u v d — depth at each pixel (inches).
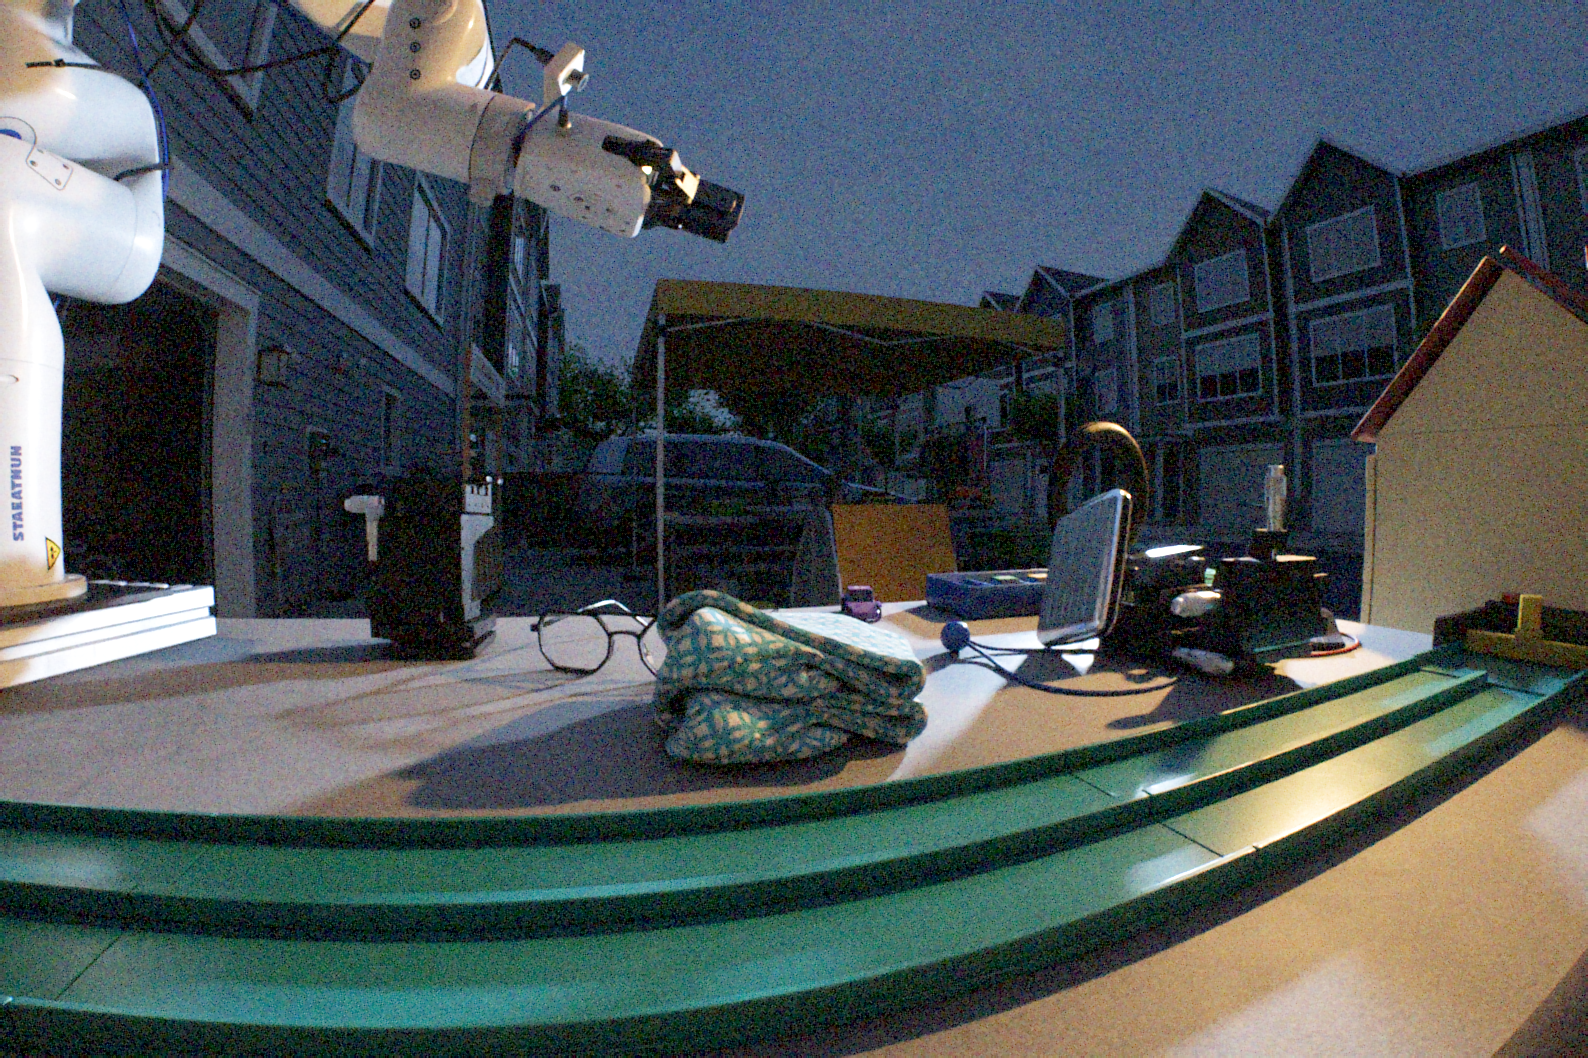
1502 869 5.11
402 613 16.42
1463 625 13.49
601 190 18.18
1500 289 15.08
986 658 17.01
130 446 195.37
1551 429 13.95
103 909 4.52
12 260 10.79
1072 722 12.01
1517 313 14.65
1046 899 6.15
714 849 7.51
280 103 146.22
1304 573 13.50
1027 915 5.90
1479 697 10.08
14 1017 2.95
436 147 16.79
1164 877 6.25
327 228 192.25
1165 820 7.52
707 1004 4.45
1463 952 4.14
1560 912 4.19
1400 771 7.71
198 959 4.35
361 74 201.30
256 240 144.76
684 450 328.77
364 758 9.81
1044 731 11.64
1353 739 9.03
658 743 11.46
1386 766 7.96
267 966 4.50
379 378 262.53
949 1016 4.76
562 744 11.21
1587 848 4.97
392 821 7.02
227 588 147.00
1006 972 5.12
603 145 17.68
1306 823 6.32
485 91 17.02
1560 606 13.71
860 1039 4.55
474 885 6.36
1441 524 17.67
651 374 261.04
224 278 131.62
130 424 195.56
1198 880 5.73
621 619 23.33
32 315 11.52
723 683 10.36
